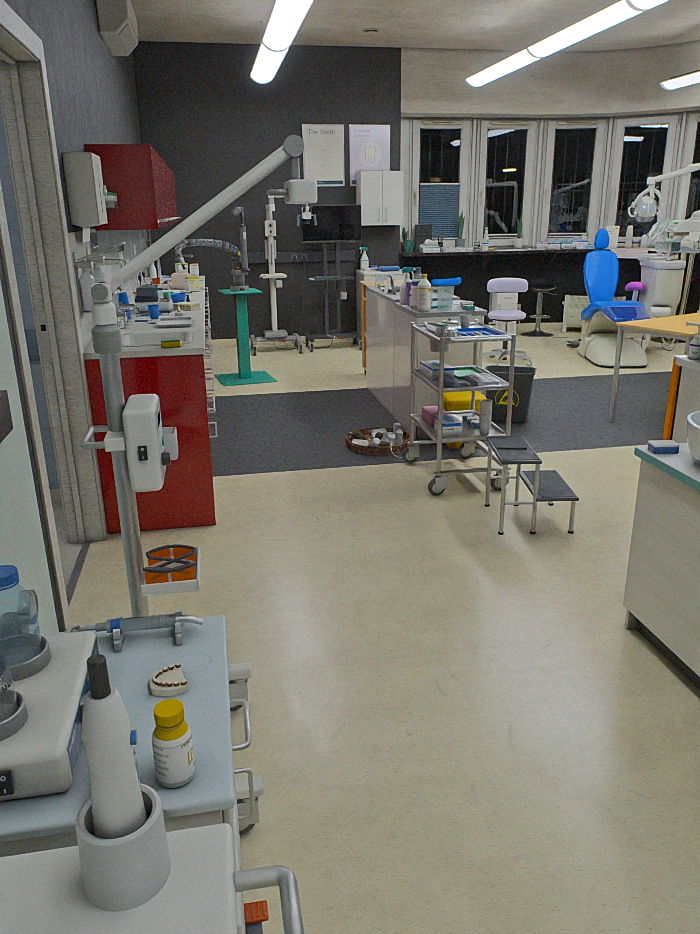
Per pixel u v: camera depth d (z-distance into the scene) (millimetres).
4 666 1021
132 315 4539
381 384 5945
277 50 5575
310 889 1722
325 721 2287
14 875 706
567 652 2624
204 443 3580
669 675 2488
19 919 662
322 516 3818
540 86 8285
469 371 4377
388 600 2989
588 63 8247
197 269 7124
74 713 1077
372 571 3231
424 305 4781
